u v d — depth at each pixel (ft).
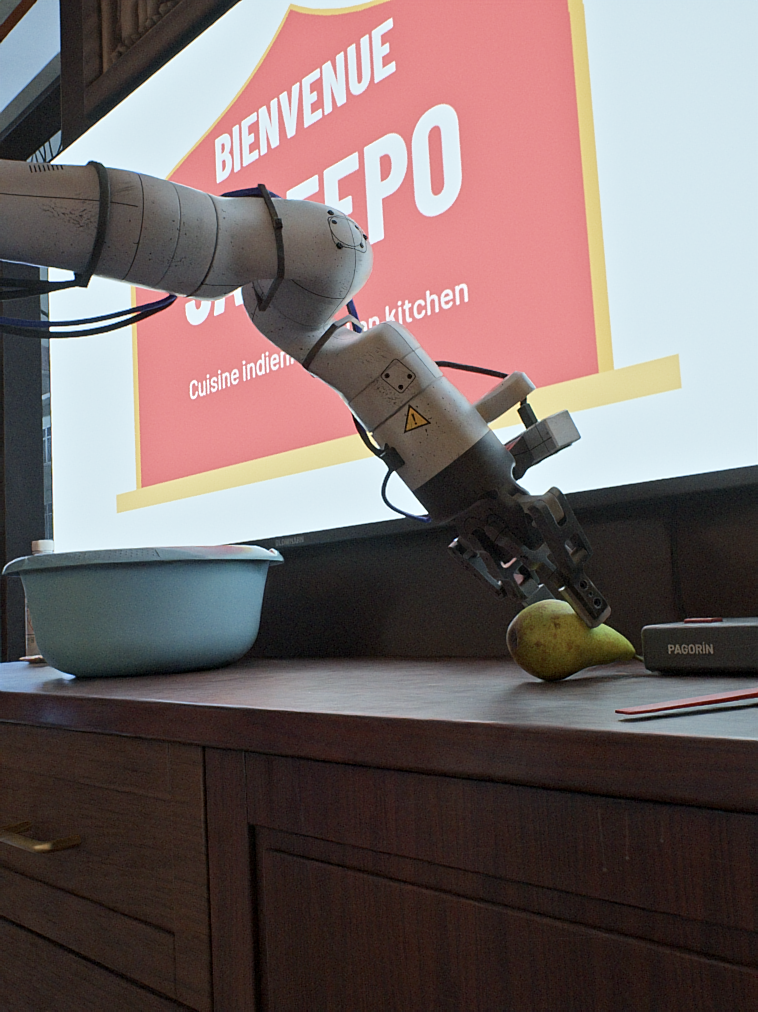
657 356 2.725
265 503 4.059
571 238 2.955
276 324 2.225
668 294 2.706
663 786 1.323
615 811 1.433
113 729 2.455
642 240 2.773
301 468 3.889
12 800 3.059
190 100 4.599
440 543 3.585
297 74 3.992
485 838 1.613
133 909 2.488
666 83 2.732
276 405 4.025
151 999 2.372
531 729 1.494
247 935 2.092
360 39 3.707
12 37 6.813
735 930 1.313
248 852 2.103
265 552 3.481
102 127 5.256
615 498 2.813
